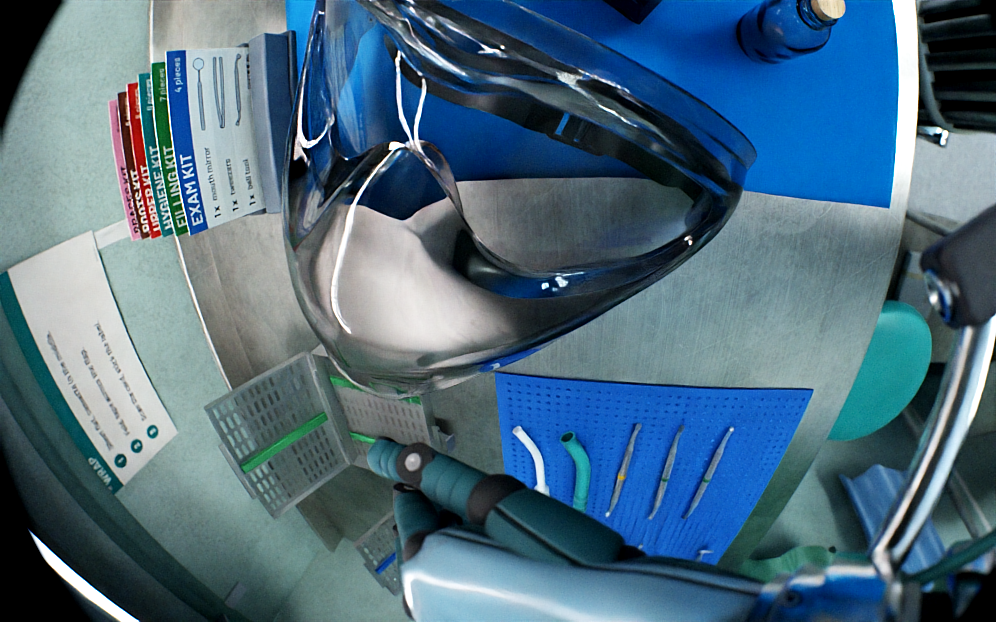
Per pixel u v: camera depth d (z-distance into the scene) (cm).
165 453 35.3
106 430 26.4
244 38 26.0
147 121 19.8
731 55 20.1
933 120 33.7
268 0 24.0
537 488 39.2
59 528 16.5
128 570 23.9
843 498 65.6
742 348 28.7
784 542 60.4
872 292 23.7
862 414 57.2
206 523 39.7
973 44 20.0
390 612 54.4
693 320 28.8
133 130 20.2
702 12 19.3
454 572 7.1
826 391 28.4
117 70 23.7
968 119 26.7
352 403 42.2
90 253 25.4
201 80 20.0
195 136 21.1
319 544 66.0
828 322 25.9
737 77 20.6
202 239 37.1
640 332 30.3
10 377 14.6
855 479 63.3
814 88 19.3
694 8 19.3
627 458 35.0
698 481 35.5
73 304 23.3
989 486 46.6
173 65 17.3
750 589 5.1
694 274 27.3
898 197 20.2
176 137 19.5
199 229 23.2
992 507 40.9
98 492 23.1
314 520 56.8
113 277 29.1
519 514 8.2
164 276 37.0
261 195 28.5
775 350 28.1
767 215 24.1
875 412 56.2
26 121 14.2
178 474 36.8
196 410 41.8
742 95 21.1
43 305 19.4
